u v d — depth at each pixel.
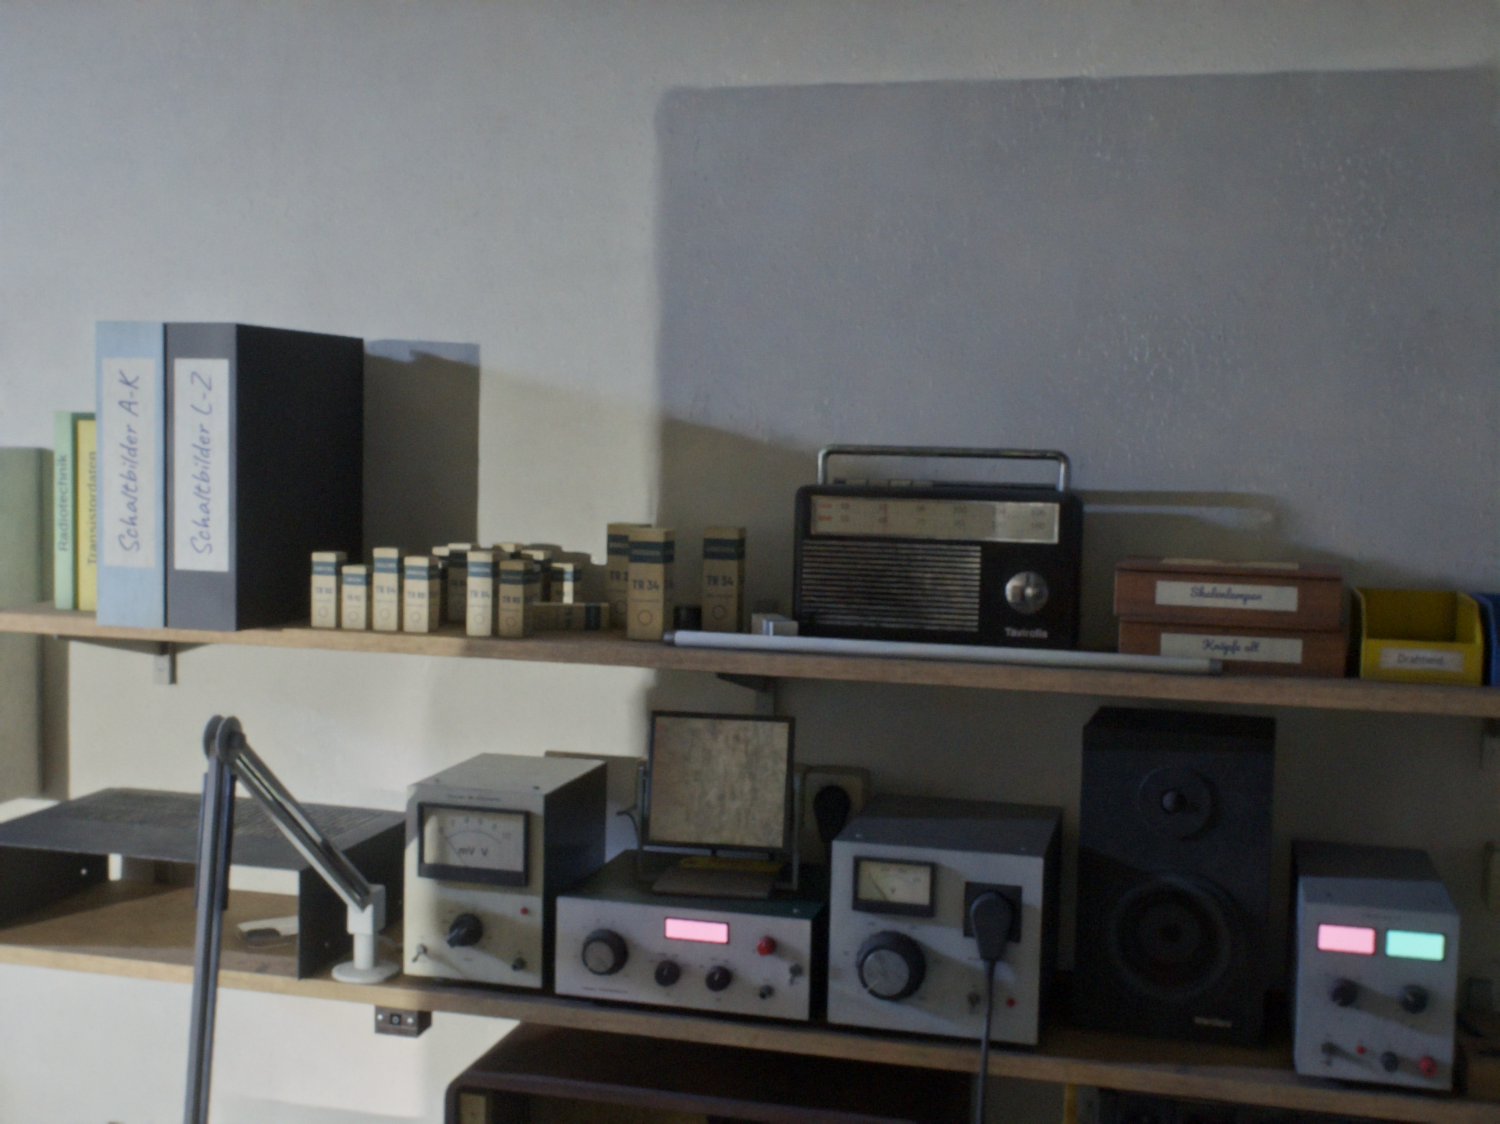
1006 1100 1.976
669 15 1.991
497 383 2.071
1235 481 1.871
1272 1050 1.699
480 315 2.071
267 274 2.136
